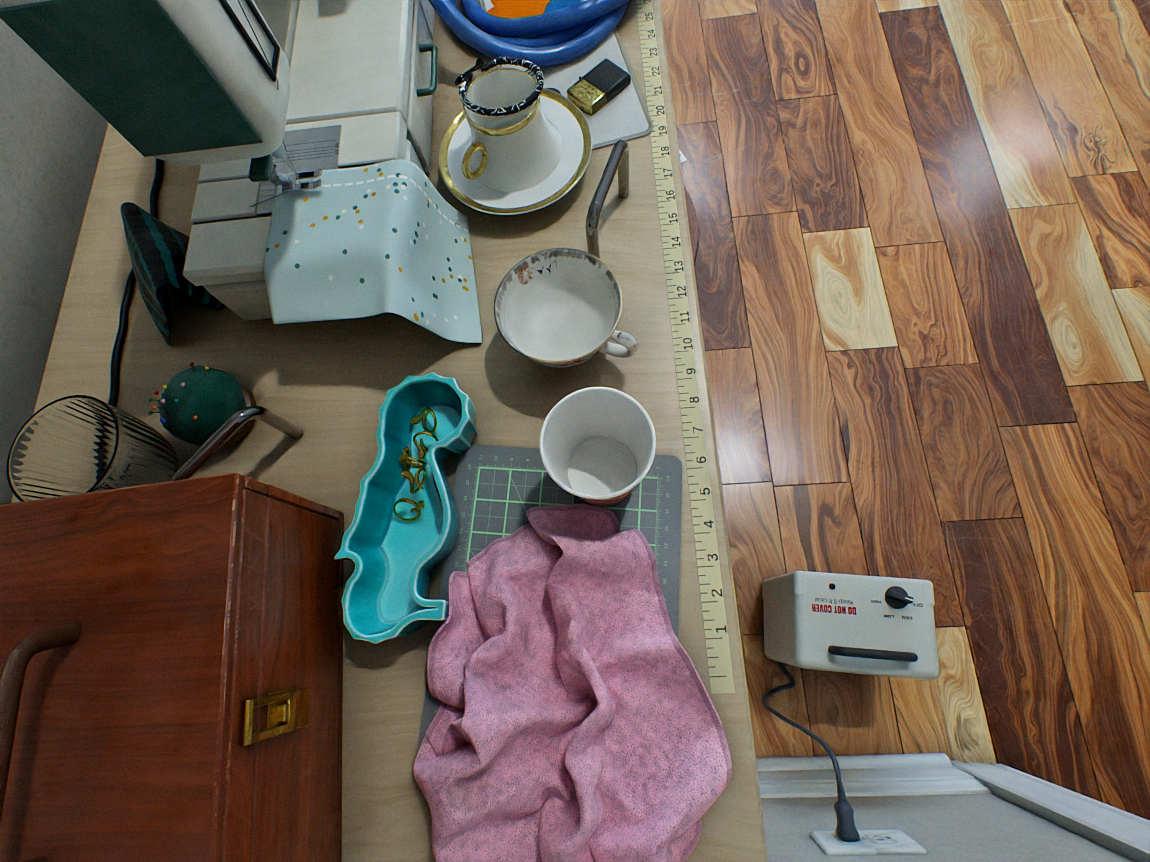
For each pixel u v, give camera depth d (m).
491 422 0.484
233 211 0.471
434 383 0.460
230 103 0.341
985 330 1.240
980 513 1.129
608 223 0.532
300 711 0.365
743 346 1.284
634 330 0.497
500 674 0.400
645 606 0.423
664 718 0.400
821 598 0.885
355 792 0.410
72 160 0.627
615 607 0.424
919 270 1.297
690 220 0.853
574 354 0.481
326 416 0.501
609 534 0.442
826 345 1.265
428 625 0.440
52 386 0.539
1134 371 1.182
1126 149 1.337
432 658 0.403
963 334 1.242
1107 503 1.111
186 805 0.290
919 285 1.286
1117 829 0.674
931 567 1.109
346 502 0.476
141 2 0.284
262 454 0.496
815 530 1.151
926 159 1.381
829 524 1.151
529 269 0.474
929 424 1.191
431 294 0.485
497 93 0.513
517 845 0.387
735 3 1.591
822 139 1.428
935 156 1.381
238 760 0.309
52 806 0.296
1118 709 1.008
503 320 0.463
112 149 0.624
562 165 0.529
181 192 0.595
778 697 1.068
